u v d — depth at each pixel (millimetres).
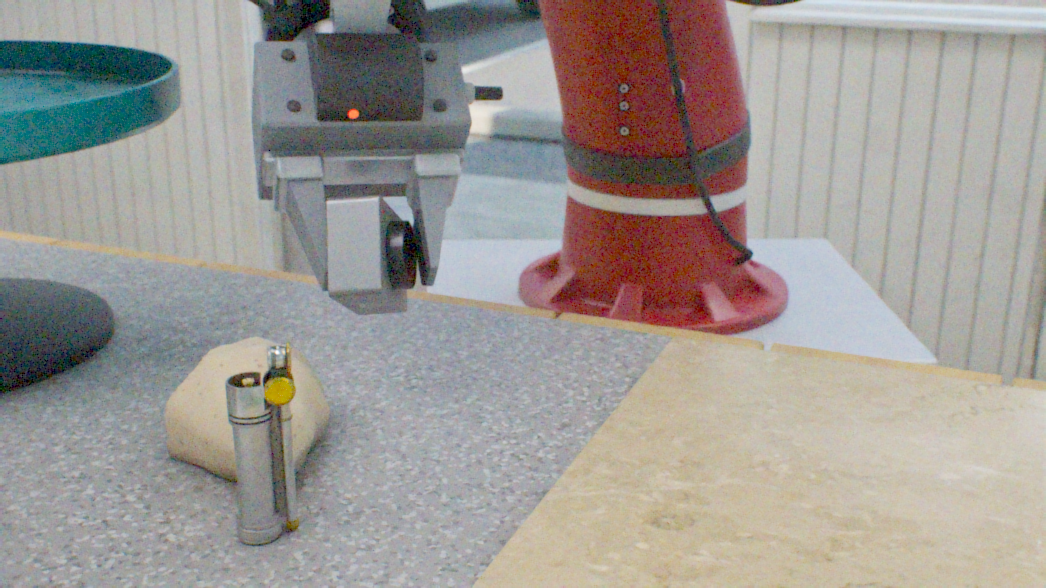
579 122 863
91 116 520
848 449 507
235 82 2981
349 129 538
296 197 531
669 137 838
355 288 510
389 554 432
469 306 686
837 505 462
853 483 478
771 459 498
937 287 2493
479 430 529
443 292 941
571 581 411
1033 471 489
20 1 3173
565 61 848
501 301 922
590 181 872
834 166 2497
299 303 683
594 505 461
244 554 432
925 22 2317
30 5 3164
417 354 612
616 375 588
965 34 2325
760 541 436
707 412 541
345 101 528
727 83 848
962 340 2506
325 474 489
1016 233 2401
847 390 565
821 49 2435
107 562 426
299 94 537
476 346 622
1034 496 469
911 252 2491
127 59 673
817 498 467
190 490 476
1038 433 522
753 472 487
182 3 2984
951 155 2403
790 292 946
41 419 537
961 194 2418
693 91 834
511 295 935
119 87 658
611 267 875
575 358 608
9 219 3426
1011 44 2300
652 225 857
